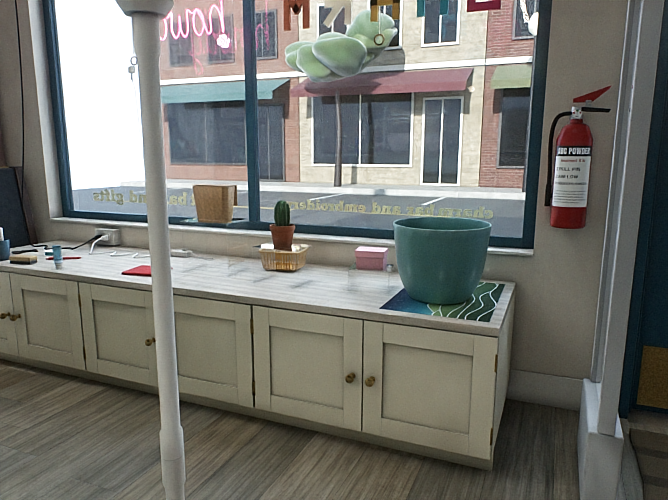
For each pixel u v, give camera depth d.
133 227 2.539
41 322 2.106
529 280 1.854
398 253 1.604
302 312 1.607
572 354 1.840
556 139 1.668
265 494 1.403
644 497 1.384
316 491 1.416
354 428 1.605
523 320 1.886
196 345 1.807
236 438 1.679
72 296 1.997
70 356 2.061
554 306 1.836
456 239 1.482
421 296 1.583
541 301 1.850
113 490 1.418
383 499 1.384
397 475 1.487
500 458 1.572
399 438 1.550
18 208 2.669
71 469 1.512
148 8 0.500
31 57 2.610
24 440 1.664
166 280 0.562
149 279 1.900
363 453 1.596
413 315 1.484
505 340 1.608
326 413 1.636
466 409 1.460
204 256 2.327
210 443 1.649
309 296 1.679
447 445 1.493
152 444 1.643
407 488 1.430
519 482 1.457
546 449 1.620
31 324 2.133
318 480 1.464
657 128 1.625
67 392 1.998
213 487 1.432
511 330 1.839
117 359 1.972
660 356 1.797
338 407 1.624
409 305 1.577
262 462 1.548
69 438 1.676
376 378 1.545
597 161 1.705
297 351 1.648
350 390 1.587
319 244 2.157
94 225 2.639
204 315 1.760
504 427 1.750
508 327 1.687
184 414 1.832
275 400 1.705
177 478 0.603
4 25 2.645
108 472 1.498
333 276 1.954
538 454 1.593
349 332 1.554
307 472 1.500
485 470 1.512
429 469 1.516
